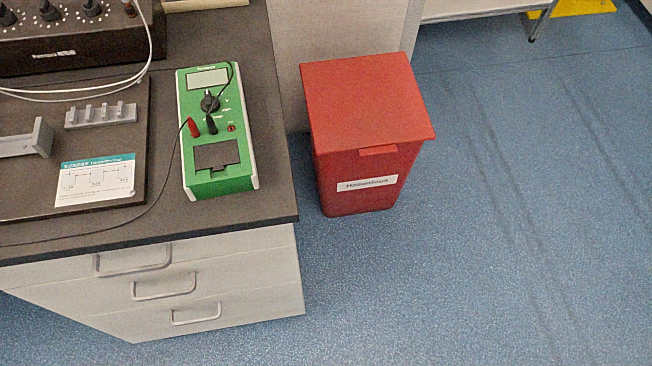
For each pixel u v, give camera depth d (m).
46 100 0.642
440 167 1.603
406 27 1.295
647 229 1.485
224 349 1.280
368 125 1.105
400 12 1.244
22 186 0.569
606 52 1.908
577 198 1.543
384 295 1.364
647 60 1.886
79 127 0.613
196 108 0.599
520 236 1.468
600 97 1.779
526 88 1.799
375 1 1.195
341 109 1.130
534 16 2.003
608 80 1.826
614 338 1.305
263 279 0.894
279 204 0.573
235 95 0.611
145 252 0.672
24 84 0.673
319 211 1.508
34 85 0.669
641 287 1.384
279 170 0.599
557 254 1.437
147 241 0.558
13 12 0.645
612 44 1.934
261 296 1.003
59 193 0.564
